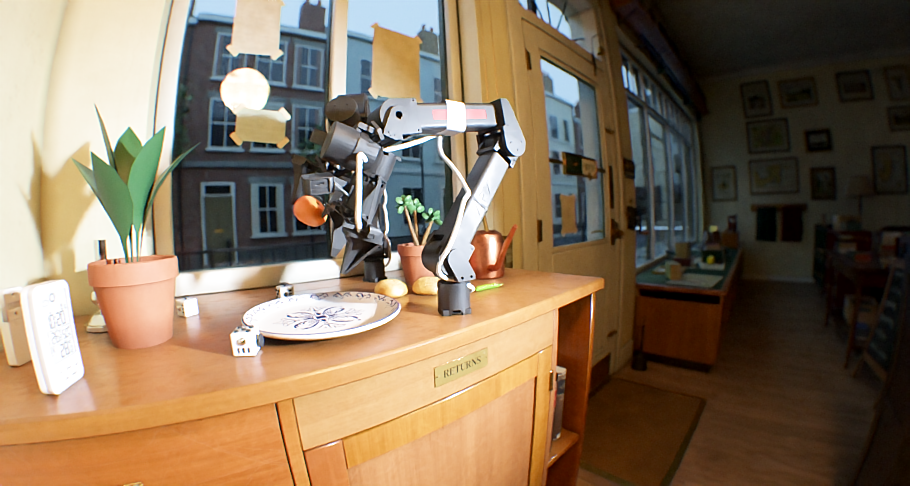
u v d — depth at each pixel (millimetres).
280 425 353
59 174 459
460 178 596
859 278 1270
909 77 1822
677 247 2858
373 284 894
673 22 3148
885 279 1117
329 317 550
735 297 3159
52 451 178
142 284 372
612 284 2036
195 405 273
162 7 567
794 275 3602
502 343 594
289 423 354
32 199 399
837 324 1643
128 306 359
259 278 854
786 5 2198
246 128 853
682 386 1766
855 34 2101
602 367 2000
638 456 1241
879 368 928
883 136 2328
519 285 805
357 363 394
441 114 556
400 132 502
